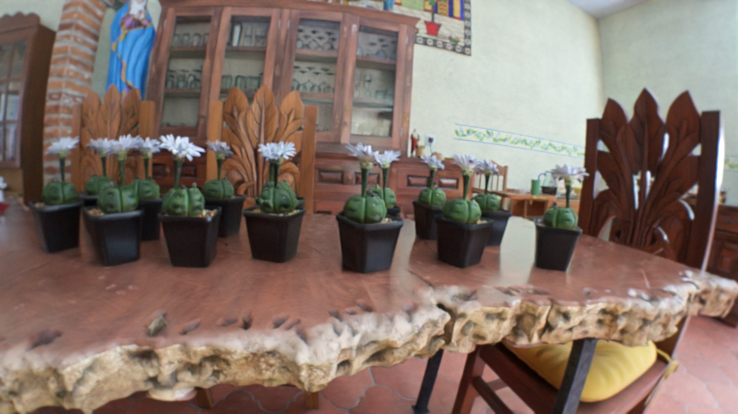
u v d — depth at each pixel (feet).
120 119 3.150
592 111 8.762
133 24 4.462
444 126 7.376
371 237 1.252
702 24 4.619
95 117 3.035
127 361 0.560
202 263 1.127
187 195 1.101
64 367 0.393
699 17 4.649
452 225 1.412
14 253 0.765
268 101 3.670
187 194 1.104
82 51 3.898
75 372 0.419
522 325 1.099
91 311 0.621
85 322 0.562
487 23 7.351
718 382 2.168
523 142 8.057
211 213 1.247
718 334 3.284
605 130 2.526
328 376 0.758
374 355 0.934
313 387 0.777
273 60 5.407
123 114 3.156
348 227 1.299
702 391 2.164
